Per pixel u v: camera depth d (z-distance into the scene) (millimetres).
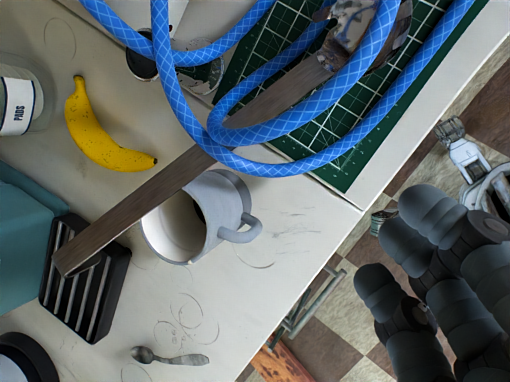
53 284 539
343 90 201
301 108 206
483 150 1045
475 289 70
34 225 454
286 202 363
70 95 426
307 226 360
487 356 70
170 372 498
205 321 448
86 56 430
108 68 420
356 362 1381
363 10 286
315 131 330
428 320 92
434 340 88
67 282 534
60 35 439
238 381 1663
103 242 296
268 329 410
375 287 96
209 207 298
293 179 354
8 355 601
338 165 329
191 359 466
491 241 68
